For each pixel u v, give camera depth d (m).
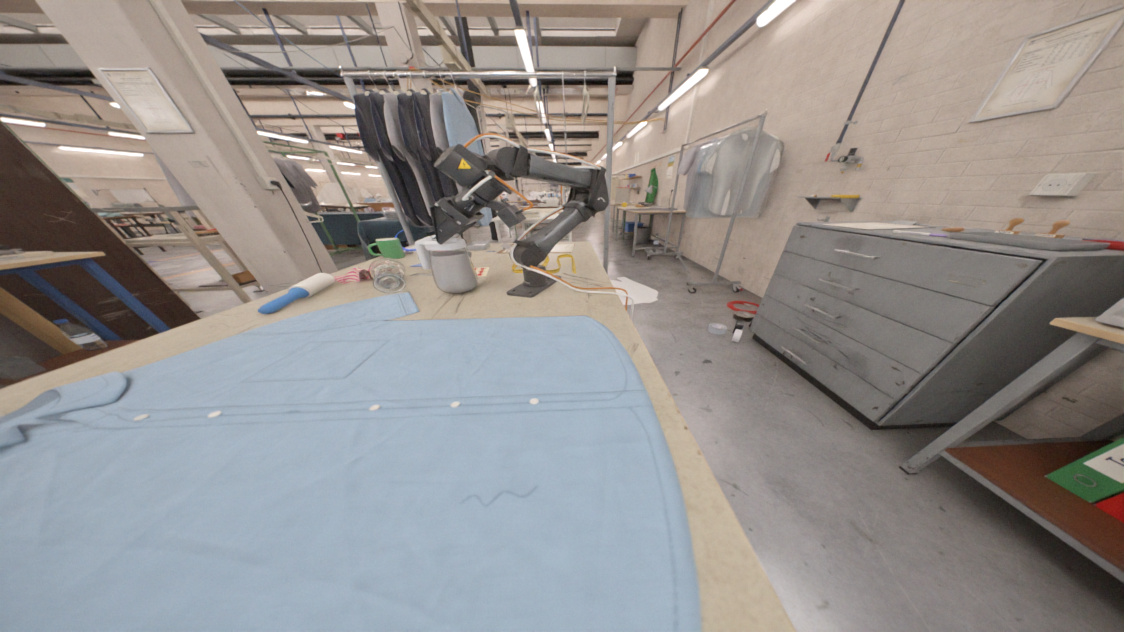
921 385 0.951
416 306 0.633
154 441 0.293
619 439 0.287
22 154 1.443
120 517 0.223
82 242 1.609
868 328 1.092
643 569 0.188
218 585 0.184
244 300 2.322
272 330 0.532
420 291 0.742
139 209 1.884
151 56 1.336
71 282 1.567
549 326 0.532
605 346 0.459
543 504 0.228
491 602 0.174
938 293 0.880
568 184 0.669
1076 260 0.682
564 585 0.181
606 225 1.664
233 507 0.229
